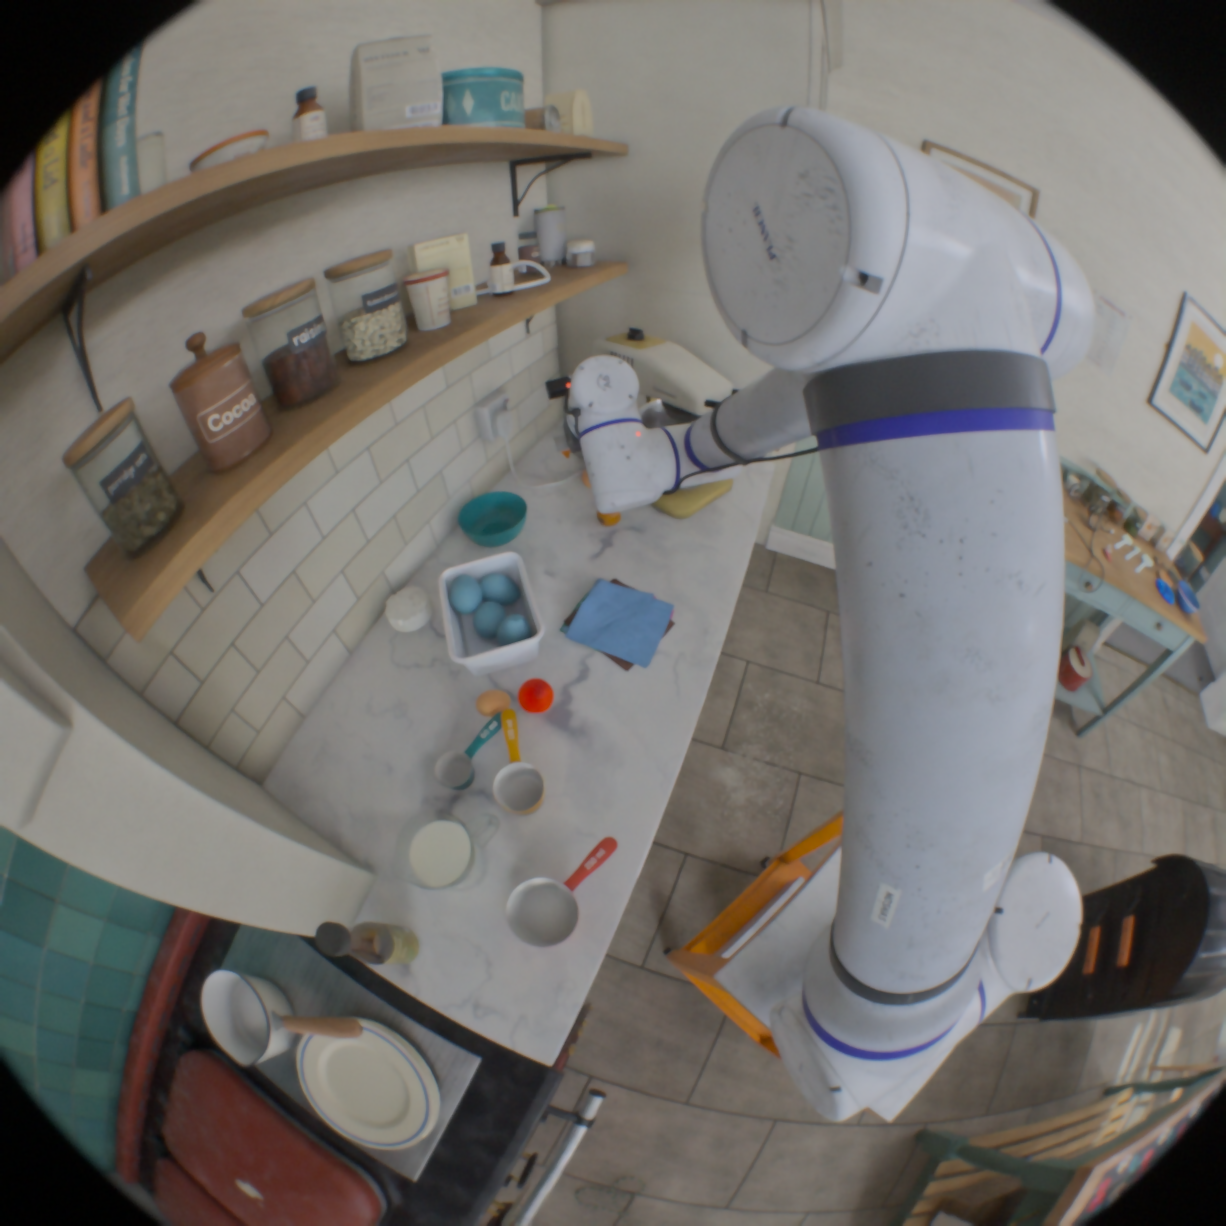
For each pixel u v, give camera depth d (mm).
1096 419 1057
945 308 111
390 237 522
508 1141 331
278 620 612
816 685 1809
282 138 246
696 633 836
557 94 497
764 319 159
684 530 1005
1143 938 520
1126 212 387
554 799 653
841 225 101
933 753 167
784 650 1915
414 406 752
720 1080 941
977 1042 854
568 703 751
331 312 504
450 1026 439
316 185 330
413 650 812
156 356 286
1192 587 2076
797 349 149
